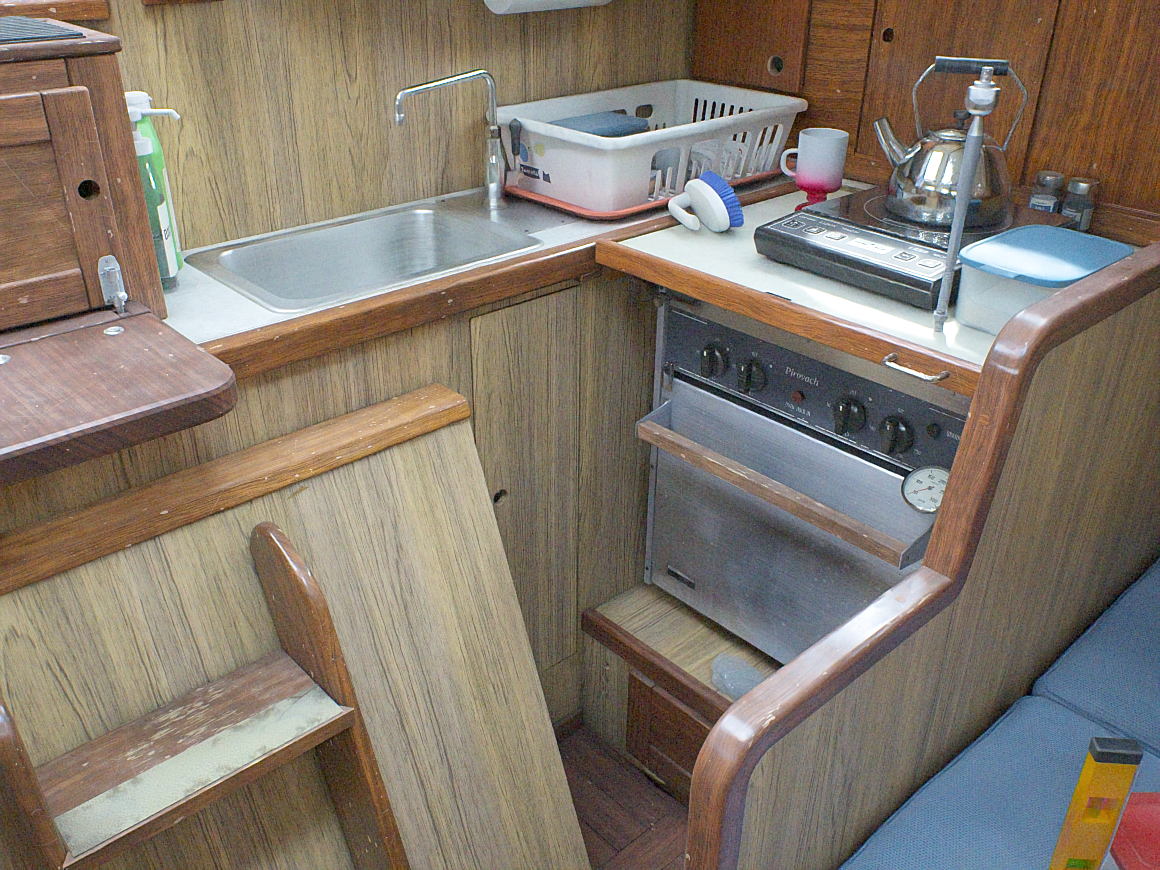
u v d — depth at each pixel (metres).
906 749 1.155
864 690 1.003
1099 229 1.558
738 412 1.541
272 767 1.058
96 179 1.108
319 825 1.237
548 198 1.709
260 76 1.453
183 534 1.132
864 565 1.453
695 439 1.630
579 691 1.917
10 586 1.020
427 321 1.331
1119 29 1.465
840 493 1.444
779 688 0.906
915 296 1.269
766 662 1.727
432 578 1.333
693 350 1.587
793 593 1.577
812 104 1.859
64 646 1.057
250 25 1.418
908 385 1.319
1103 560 1.442
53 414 0.943
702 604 1.748
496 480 1.557
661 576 1.808
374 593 1.280
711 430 1.597
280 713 1.099
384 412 1.318
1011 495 1.088
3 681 1.022
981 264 1.189
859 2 1.729
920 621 1.025
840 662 0.937
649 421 1.611
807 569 1.539
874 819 1.167
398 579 1.302
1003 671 1.304
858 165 1.829
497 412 1.506
